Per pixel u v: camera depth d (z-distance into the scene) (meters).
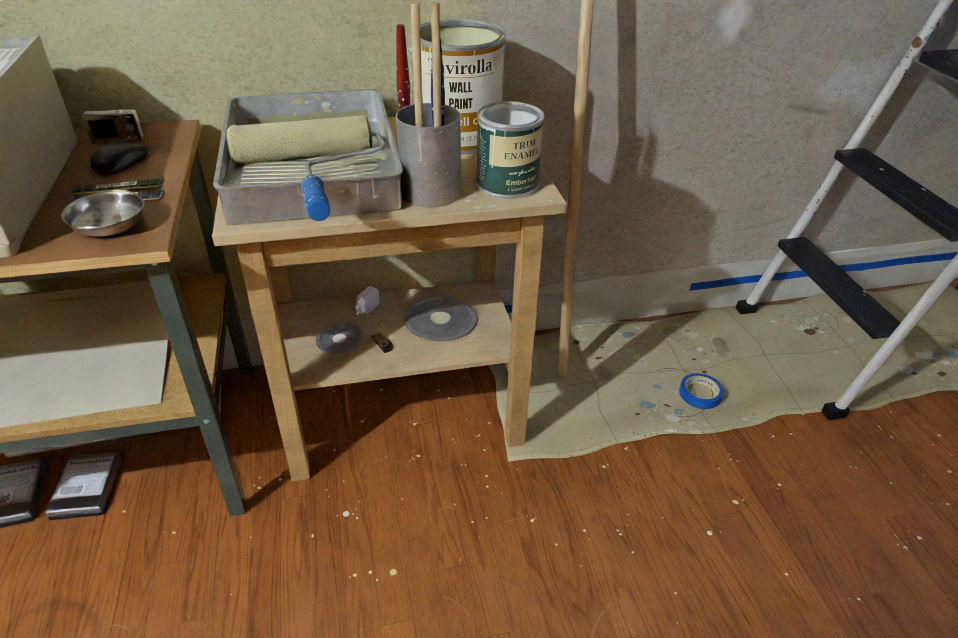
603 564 1.318
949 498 1.455
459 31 1.297
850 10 1.501
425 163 1.071
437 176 1.088
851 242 1.932
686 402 1.657
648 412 1.631
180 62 1.281
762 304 1.974
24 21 1.190
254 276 1.130
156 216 1.044
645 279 1.839
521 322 1.316
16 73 1.029
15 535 1.345
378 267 1.650
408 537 1.356
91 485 1.408
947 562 1.336
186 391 1.236
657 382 1.712
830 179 1.709
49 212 1.047
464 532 1.367
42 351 1.293
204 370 1.173
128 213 1.026
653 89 1.516
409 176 1.097
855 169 1.598
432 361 1.410
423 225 1.108
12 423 1.165
